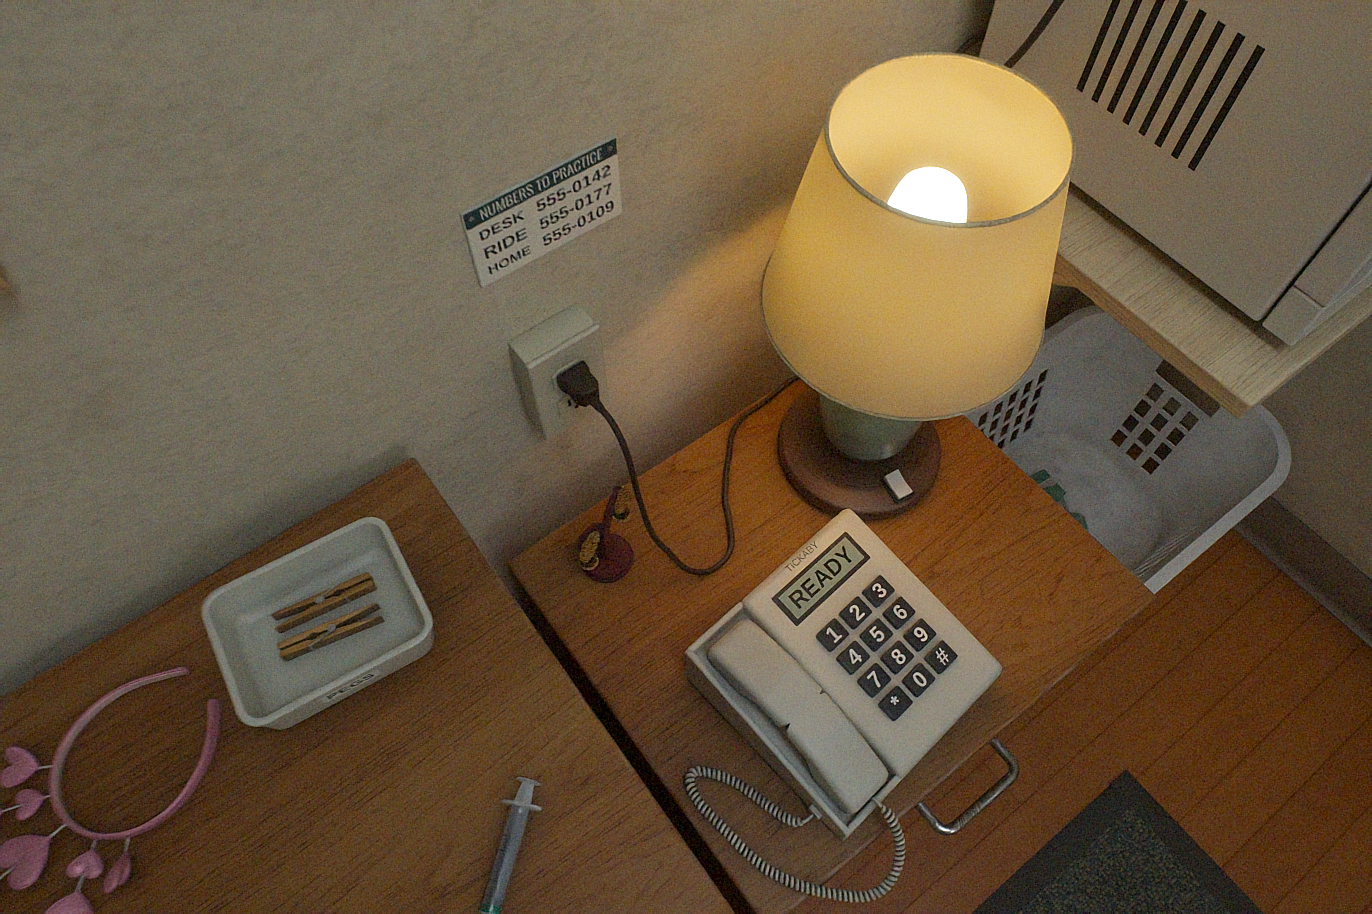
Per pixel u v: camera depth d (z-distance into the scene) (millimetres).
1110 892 1362
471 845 629
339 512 752
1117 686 1515
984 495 962
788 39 742
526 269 743
